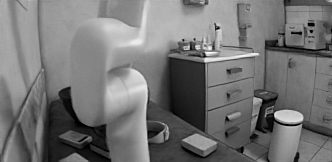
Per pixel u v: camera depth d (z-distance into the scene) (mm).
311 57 1840
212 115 1421
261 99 1972
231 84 1467
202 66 1347
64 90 974
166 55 1718
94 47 315
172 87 1734
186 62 1503
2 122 304
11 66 443
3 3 363
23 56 630
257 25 2242
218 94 1416
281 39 2292
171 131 828
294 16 2409
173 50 1609
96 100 340
